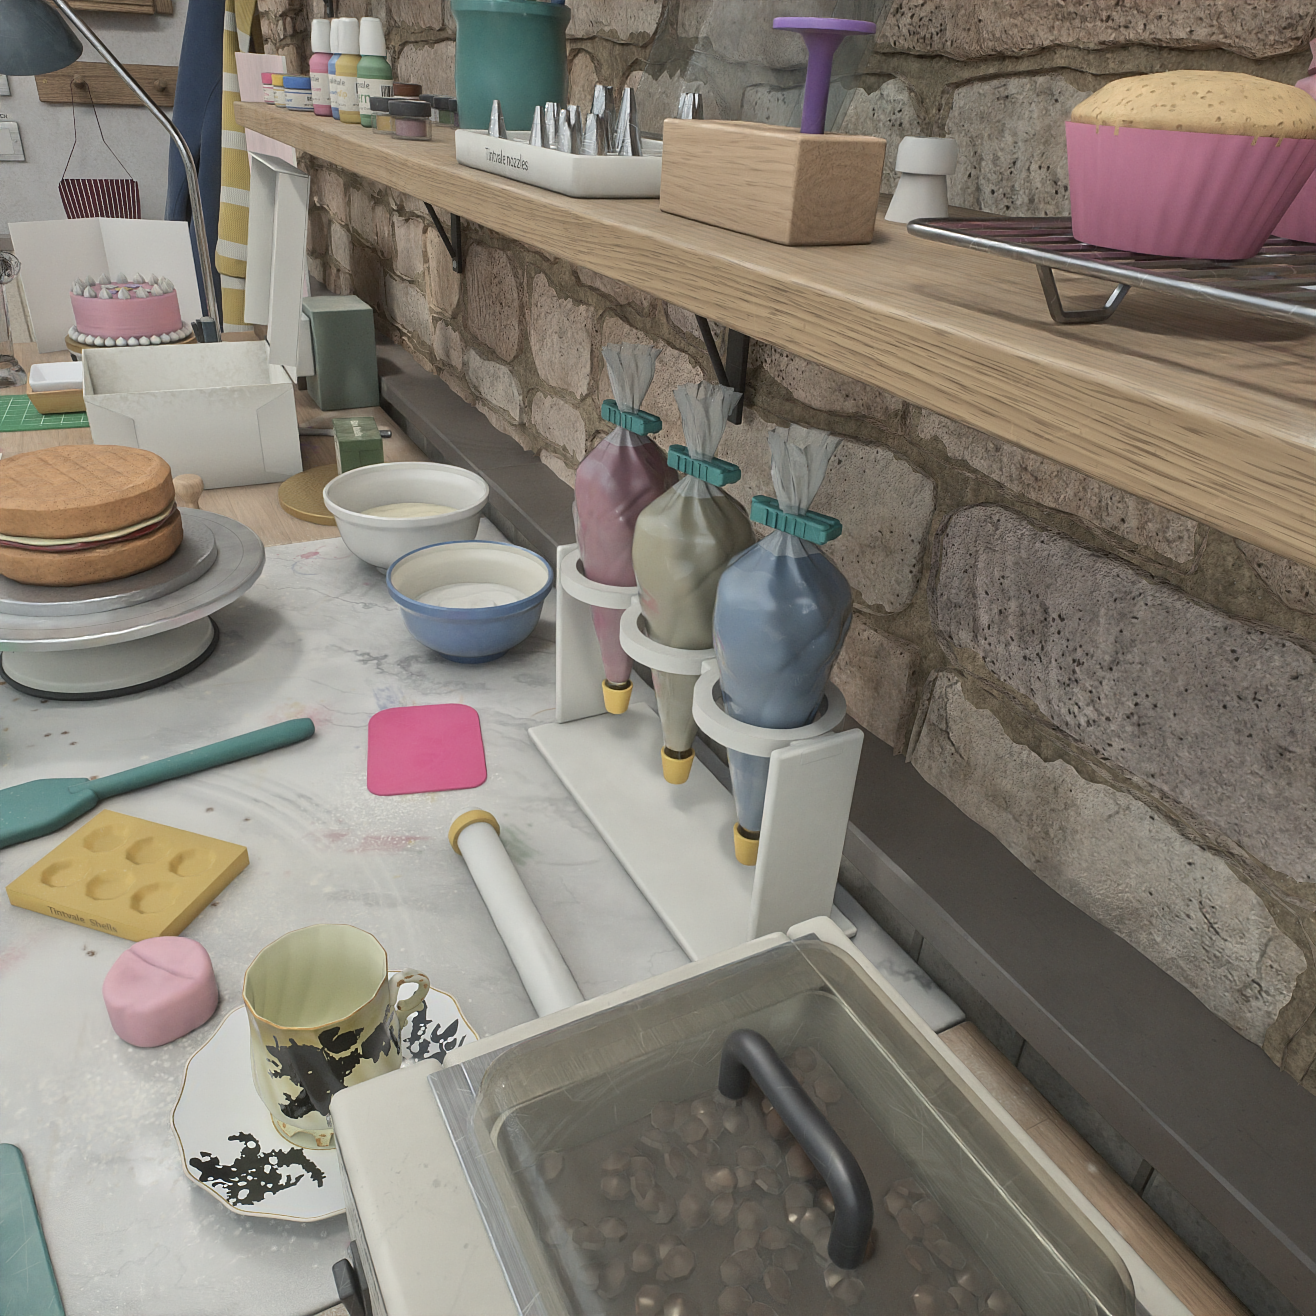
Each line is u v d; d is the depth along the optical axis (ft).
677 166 1.549
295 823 2.404
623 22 3.018
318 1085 1.583
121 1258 1.525
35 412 4.894
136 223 5.868
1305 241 1.075
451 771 2.596
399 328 5.866
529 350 4.161
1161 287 0.819
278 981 1.700
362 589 3.476
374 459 4.006
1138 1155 1.837
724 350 2.877
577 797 2.510
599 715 2.827
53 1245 1.536
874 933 2.192
